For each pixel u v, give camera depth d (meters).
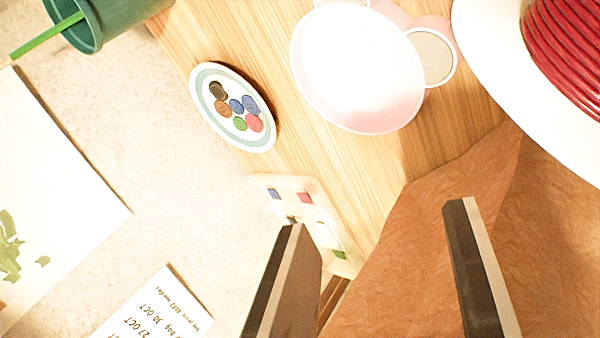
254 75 0.354
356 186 0.391
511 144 0.226
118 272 0.407
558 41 0.109
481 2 0.137
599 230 0.187
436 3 0.211
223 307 0.523
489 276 0.070
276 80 0.341
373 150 0.335
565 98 0.111
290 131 0.387
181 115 0.460
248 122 0.404
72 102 0.363
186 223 0.473
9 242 0.321
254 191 0.506
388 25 0.231
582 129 0.104
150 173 0.433
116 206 0.401
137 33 0.410
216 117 0.430
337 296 0.689
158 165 0.440
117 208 0.402
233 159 0.525
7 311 0.318
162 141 0.443
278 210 0.542
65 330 0.362
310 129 0.365
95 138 0.383
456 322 0.133
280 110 0.371
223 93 0.391
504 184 0.186
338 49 0.267
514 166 0.187
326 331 0.252
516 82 0.110
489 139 0.247
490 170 0.235
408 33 0.212
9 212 0.320
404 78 0.253
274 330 0.078
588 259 0.179
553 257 0.166
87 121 0.376
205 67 0.364
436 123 0.274
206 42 0.359
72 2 0.301
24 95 0.323
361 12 0.235
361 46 0.254
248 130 0.424
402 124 0.265
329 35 0.262
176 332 0.464
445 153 0.290
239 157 0.497
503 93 0.106
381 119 0.292
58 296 0.357
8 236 0.320
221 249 0.516
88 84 0.374
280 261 0.096
